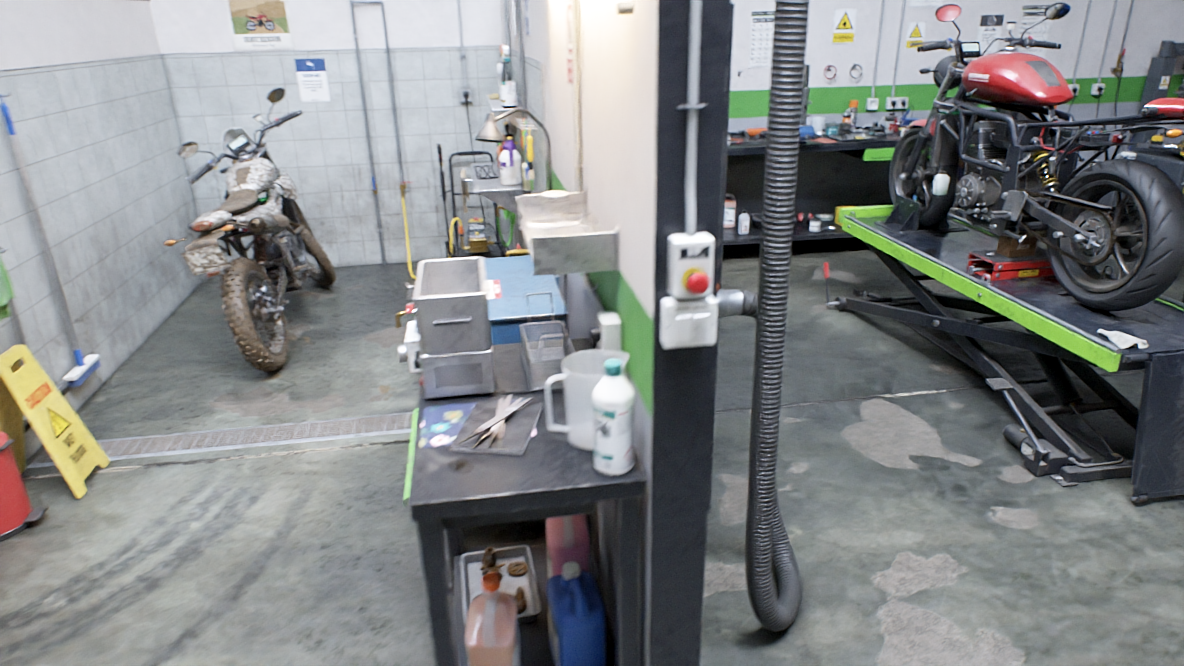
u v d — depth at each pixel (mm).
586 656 1955
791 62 1661
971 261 3781
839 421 3622
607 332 1804
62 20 4071
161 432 3660
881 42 6144
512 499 1590
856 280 5541
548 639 2154
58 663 2332
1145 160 6343
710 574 2644
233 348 4604
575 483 1608
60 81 3986
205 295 5532
